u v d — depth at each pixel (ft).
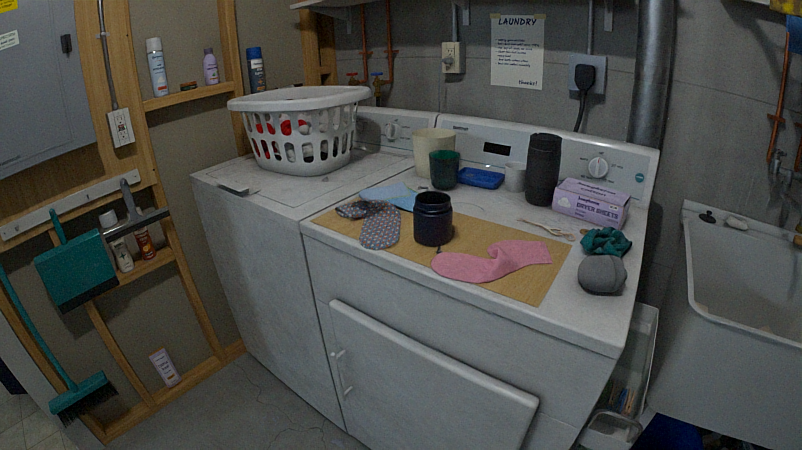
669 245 3.303
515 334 1.768
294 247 2.811
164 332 4.316
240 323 4.779
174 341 4.470
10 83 1.808
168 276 4.235
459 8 3.779
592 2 2.825
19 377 2.451
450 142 3.145
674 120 2.837
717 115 2.524
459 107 4.353
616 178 2.715
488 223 2.469
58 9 1.937
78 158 2.791
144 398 3.937
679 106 2.752
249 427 4.083
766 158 2.242
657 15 2.305
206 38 3.790
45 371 2.760
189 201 4.264
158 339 4.252
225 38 3.858
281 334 3.832
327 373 3.464
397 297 2.253
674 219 3.179
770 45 1.900
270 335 4.104
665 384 2.076
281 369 4.431
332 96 3.006
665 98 2.662
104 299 3.534
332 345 3.132
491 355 1.935
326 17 4.884
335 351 3.147
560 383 1.694
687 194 2.999
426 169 3.250
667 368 2.053
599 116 3.335
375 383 2.720
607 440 1.754
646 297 3.674
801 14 0.980
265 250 3.194
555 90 3.526
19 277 2.599
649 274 3.566
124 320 3.797
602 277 1.639
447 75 4.267
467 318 1.941
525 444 2.054
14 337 2.412
